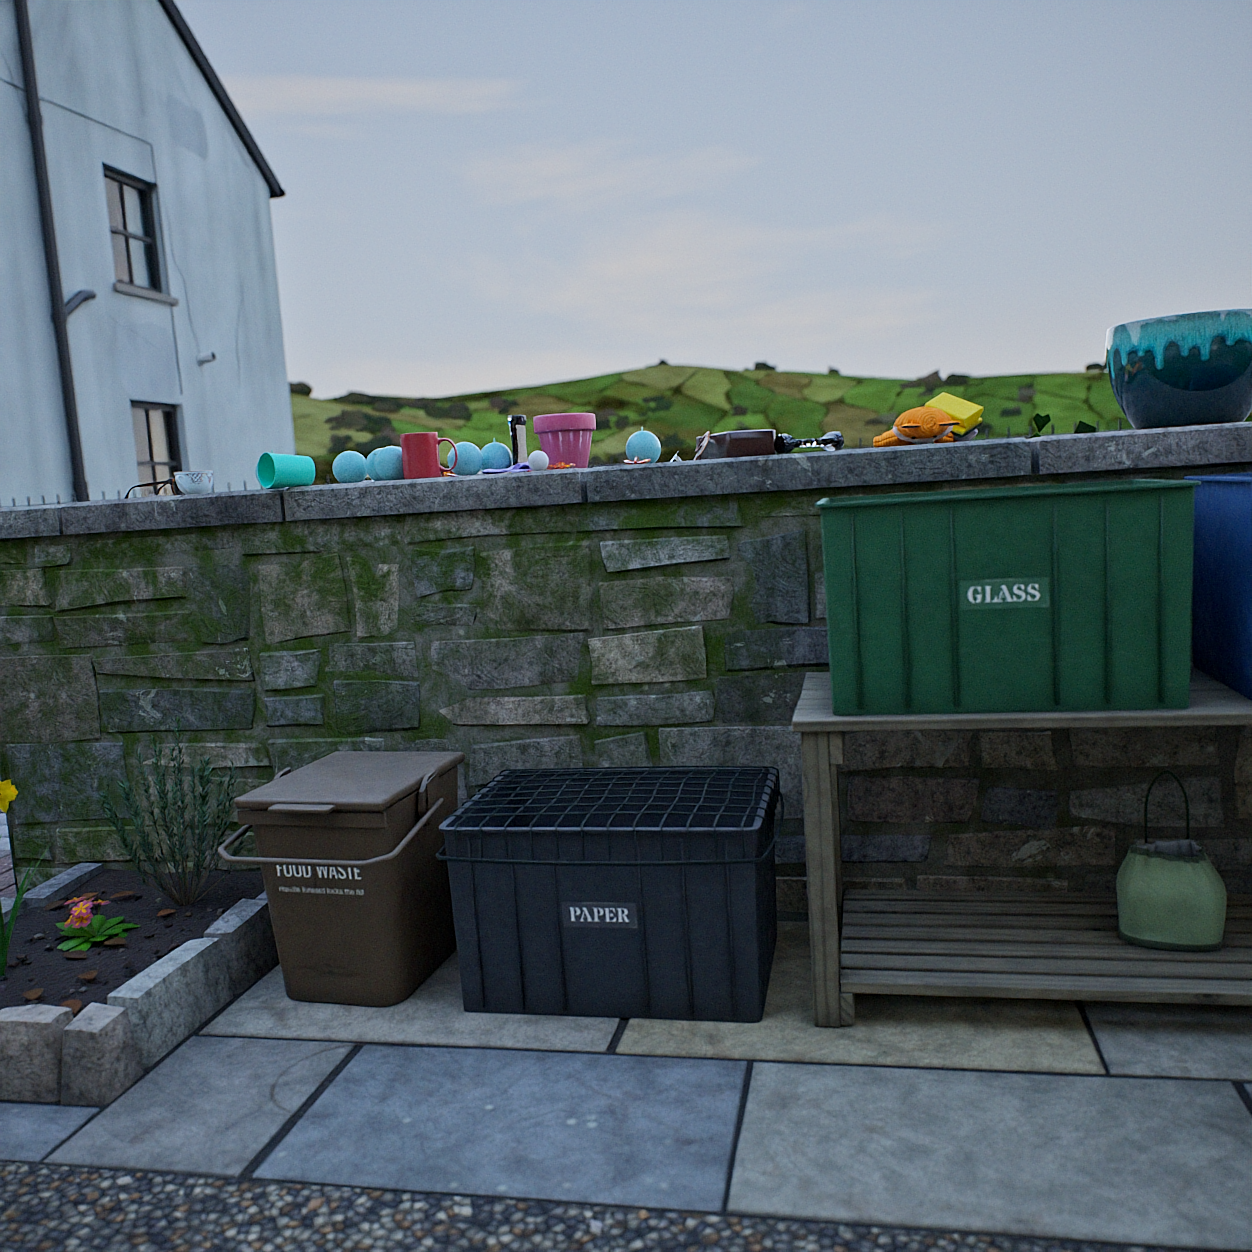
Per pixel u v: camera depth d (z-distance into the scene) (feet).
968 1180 4.684
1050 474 6.898
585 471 7.642
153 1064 6.172
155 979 6.323
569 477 7.449
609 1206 4.700
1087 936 6.375
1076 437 6.773
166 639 8.318
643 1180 4.831
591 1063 5.834
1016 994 5.824
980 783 7.238
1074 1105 5.174
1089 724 5.536
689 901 6.122
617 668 7.614
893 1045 5.824
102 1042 5.799
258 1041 6.315
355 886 6.508
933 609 5.696
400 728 8.007
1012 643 5.642
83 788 8.633
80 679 8.504
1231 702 5.608
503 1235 4.550
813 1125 5.156
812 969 6.024
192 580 8.201
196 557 8.178
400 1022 6.437
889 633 5.759
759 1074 5.628
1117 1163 4.730
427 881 6.937
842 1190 4.676
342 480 8.507
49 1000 6.378
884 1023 6.064
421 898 6.862
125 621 8.361
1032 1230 4.361
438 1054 6.034
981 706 5.721
